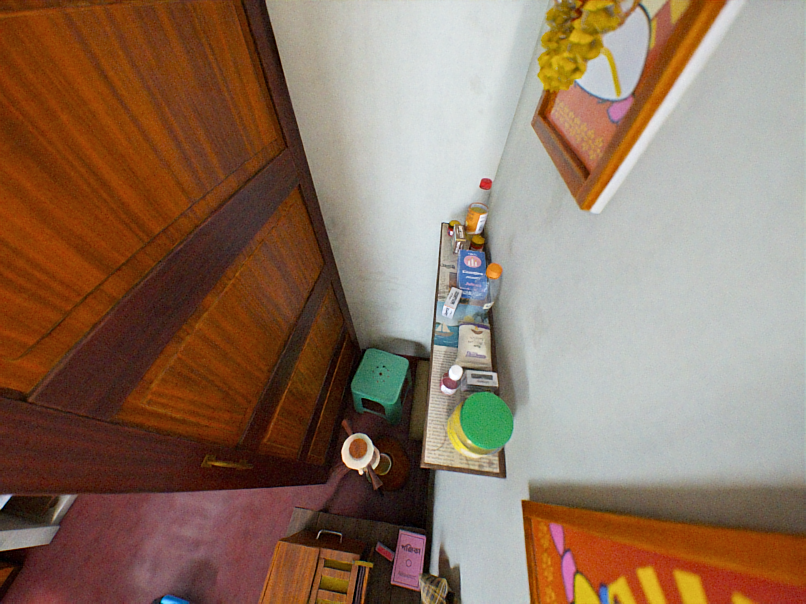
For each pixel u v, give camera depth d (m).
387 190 0.849
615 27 0.202
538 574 0.265
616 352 0.216
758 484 0.111
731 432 0.126
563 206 0.337
